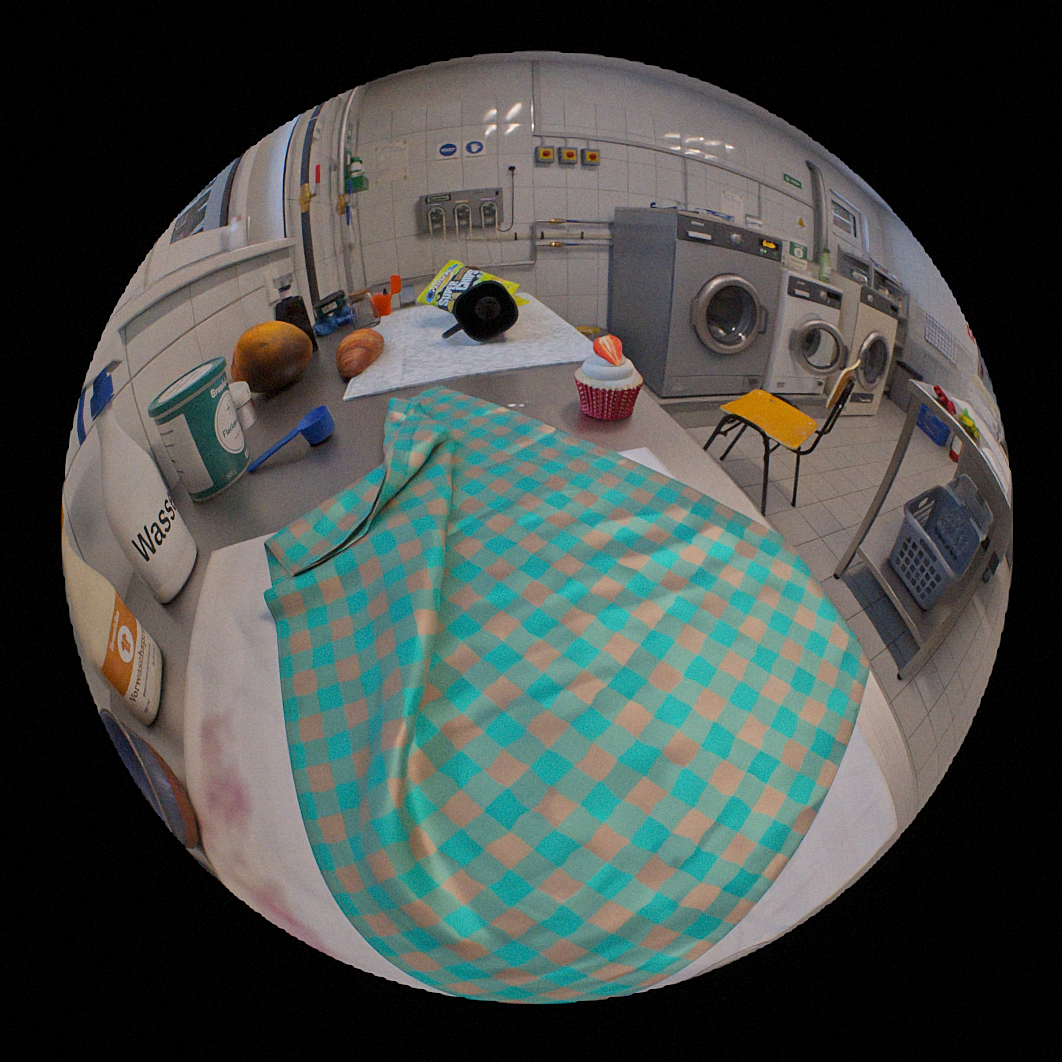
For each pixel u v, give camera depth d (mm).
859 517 1605
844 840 106
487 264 2077
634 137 1555
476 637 222
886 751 140
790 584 239
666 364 1930
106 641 116
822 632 208
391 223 1736
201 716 168
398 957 80
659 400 2075
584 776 164
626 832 142
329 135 740
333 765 162
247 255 467
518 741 178
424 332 649
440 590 236
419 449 321
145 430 291
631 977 71
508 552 269
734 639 214
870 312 1794
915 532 943
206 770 141
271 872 104
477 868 130
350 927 91
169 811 70
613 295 2273
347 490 304
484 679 204
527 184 1754
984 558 537
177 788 101
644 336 2062
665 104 1291
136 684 140
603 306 2427
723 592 239
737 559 258
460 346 572
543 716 188
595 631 224
